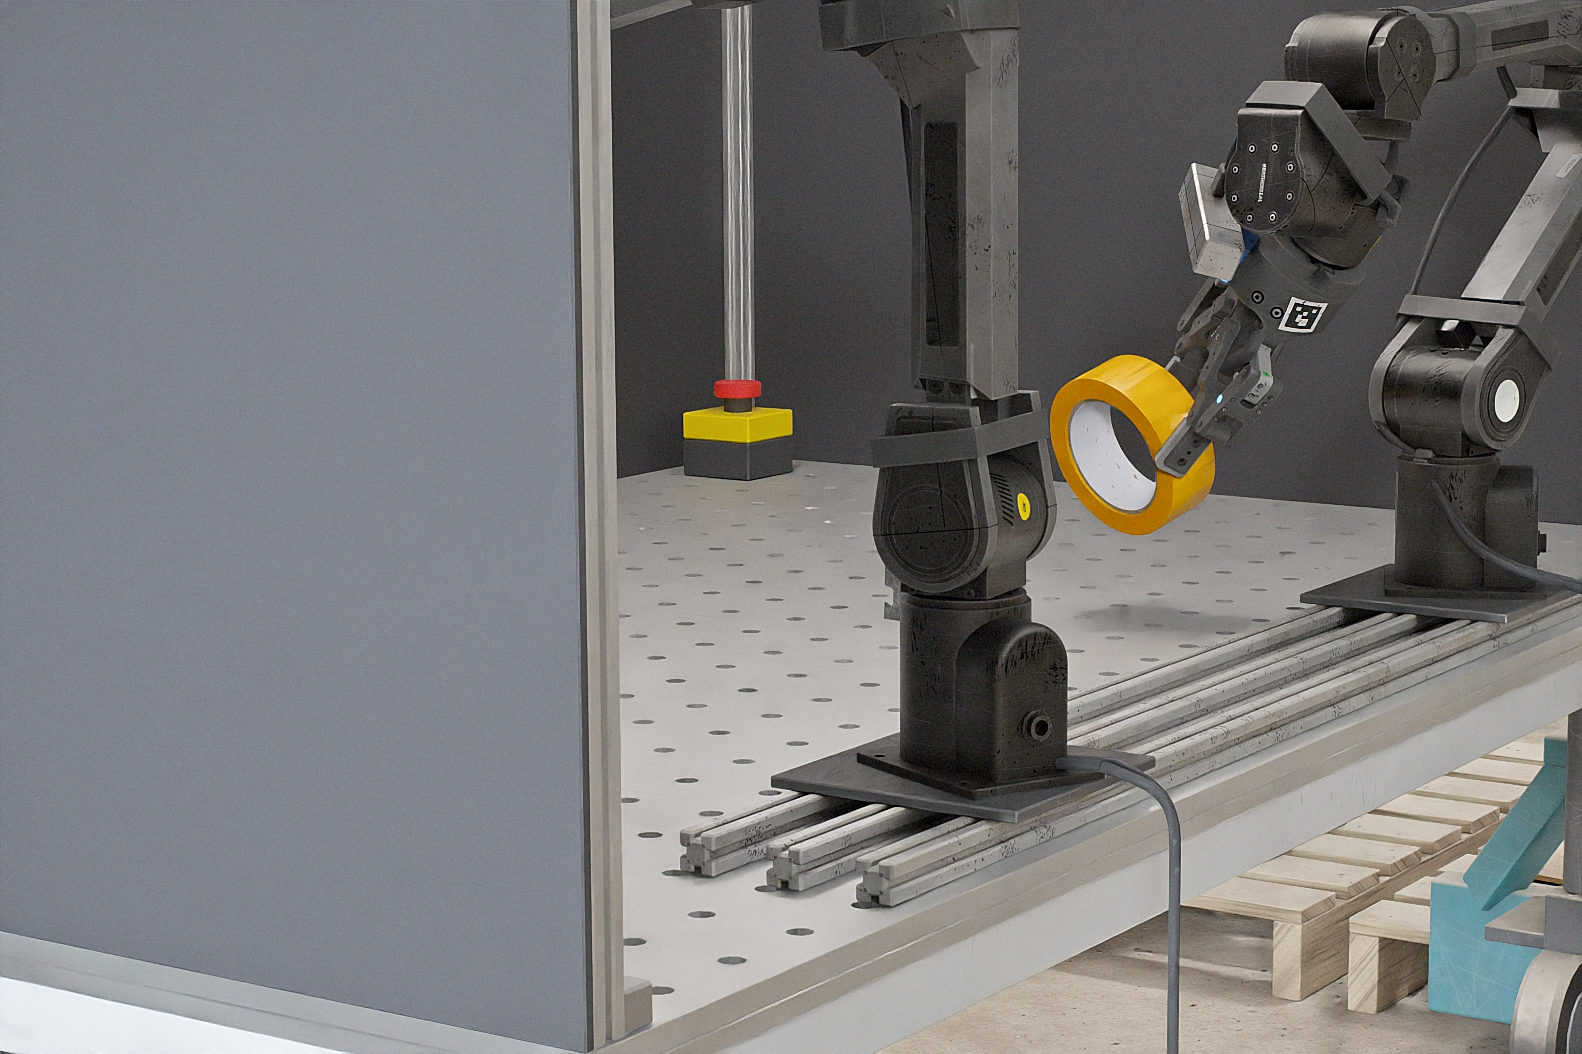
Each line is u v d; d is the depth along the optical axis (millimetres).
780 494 2725
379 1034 1333
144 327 1345
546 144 1220
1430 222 2574
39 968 1440
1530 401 2088
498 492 1254
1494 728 2048
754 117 2909
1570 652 2119
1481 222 2551
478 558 1264
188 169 1320
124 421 1359
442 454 1267
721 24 2892
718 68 2894
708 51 2879
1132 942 4214
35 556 1398
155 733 1373
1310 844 4247
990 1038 3826
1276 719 1788
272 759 1338
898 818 1562
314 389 1299
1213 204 2010
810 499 2696
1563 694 2143
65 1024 1450
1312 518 2584
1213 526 2545
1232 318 2065
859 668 2006
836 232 2878
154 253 1337
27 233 1375
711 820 1548
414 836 1301
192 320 1330
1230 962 4124
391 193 1264
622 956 1282
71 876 1412
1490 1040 3807
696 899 1488
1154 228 2707
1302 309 2013
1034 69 2749
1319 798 1838
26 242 1376
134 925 1395
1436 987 3757
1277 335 2025
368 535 1294
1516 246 2128
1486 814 4405
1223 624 2142
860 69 2842
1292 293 2008
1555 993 3477
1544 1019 3471
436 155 1249
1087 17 2715
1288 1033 3838
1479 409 2055
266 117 1294
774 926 1444
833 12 1556
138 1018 1424
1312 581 2299
